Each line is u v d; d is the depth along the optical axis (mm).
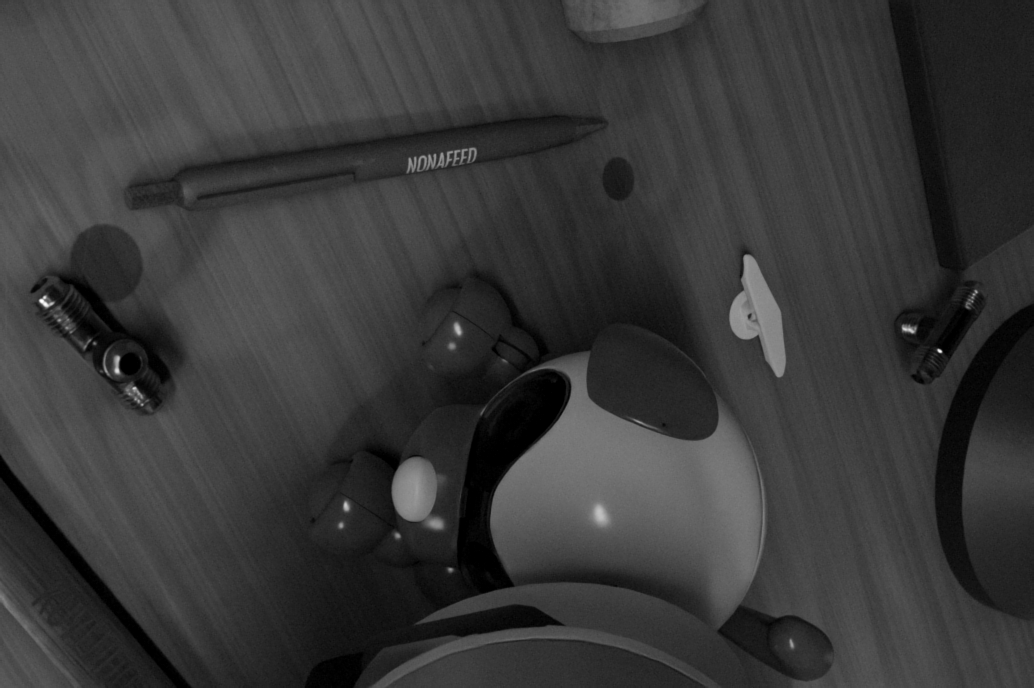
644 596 255
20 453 326
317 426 368
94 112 325
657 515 291
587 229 408
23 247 320
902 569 508
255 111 346
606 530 290
